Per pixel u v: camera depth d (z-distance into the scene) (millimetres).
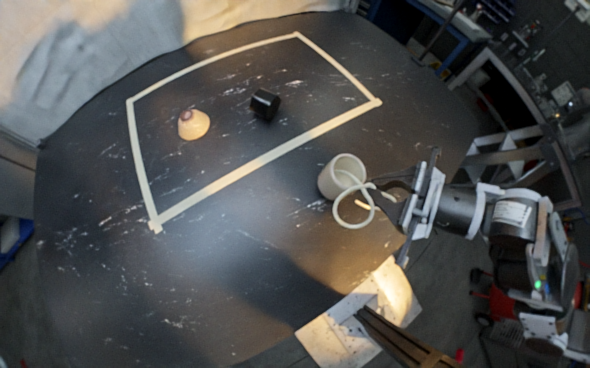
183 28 416
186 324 225
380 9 959
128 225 272
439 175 173
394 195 326
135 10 281
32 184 475
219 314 238
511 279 88
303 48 471
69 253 230
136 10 283
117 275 237
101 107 366
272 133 355
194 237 279
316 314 247
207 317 234
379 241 294
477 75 1573
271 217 300
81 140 327
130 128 344
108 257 245
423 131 394
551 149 238
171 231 278
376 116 393
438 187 153
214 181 314
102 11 221
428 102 442
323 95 402
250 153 337
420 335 767
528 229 67
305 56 455
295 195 315
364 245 291
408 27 1315
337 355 406
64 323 167
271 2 486
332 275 271
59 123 333
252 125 359
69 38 205
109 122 349
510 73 461
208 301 244
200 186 310
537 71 815
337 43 500
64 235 241
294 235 292
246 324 235
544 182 944
